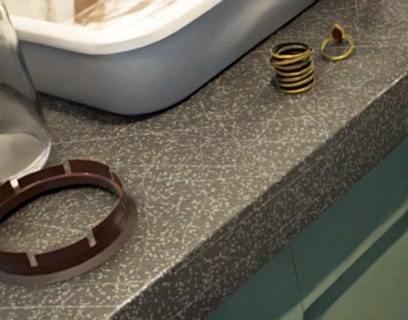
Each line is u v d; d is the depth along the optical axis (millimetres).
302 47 505
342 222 524
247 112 493
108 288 393
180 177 453
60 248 398
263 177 438
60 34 482
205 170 454
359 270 567
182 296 406
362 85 491
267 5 545
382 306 602
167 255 403
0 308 397
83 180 459
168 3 624
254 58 544
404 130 507
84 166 456
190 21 477
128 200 441
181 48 495
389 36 532
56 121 530
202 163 460
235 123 486
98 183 455
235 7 520
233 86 520
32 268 403
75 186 467
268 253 445
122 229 420
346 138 467
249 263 436
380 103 482
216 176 447
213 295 422
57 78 532
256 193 428
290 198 446
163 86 500
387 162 542
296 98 494
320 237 511
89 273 404
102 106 521
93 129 513
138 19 612
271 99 499
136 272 398
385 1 572
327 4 586
